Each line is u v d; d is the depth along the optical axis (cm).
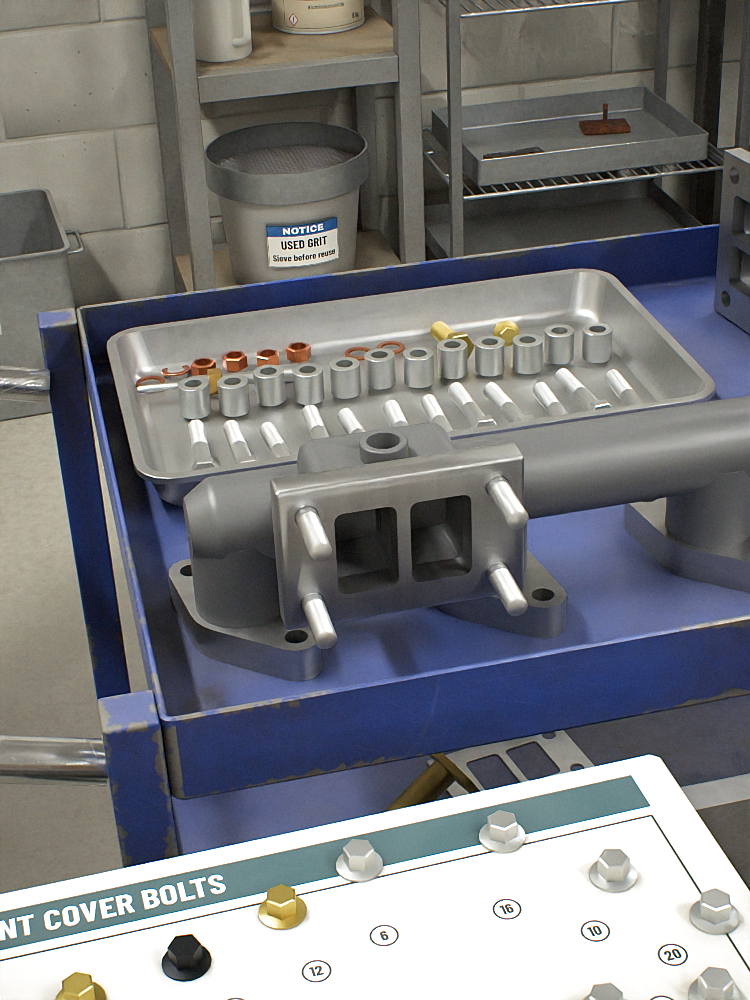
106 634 116.8
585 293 111.2
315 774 72.4
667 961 55.6
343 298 110.8
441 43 320.4
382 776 125.2
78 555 113.1
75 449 109.1
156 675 71.9
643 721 129.7
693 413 80.8
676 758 125.6
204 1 274.0
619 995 53.2
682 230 114.3
